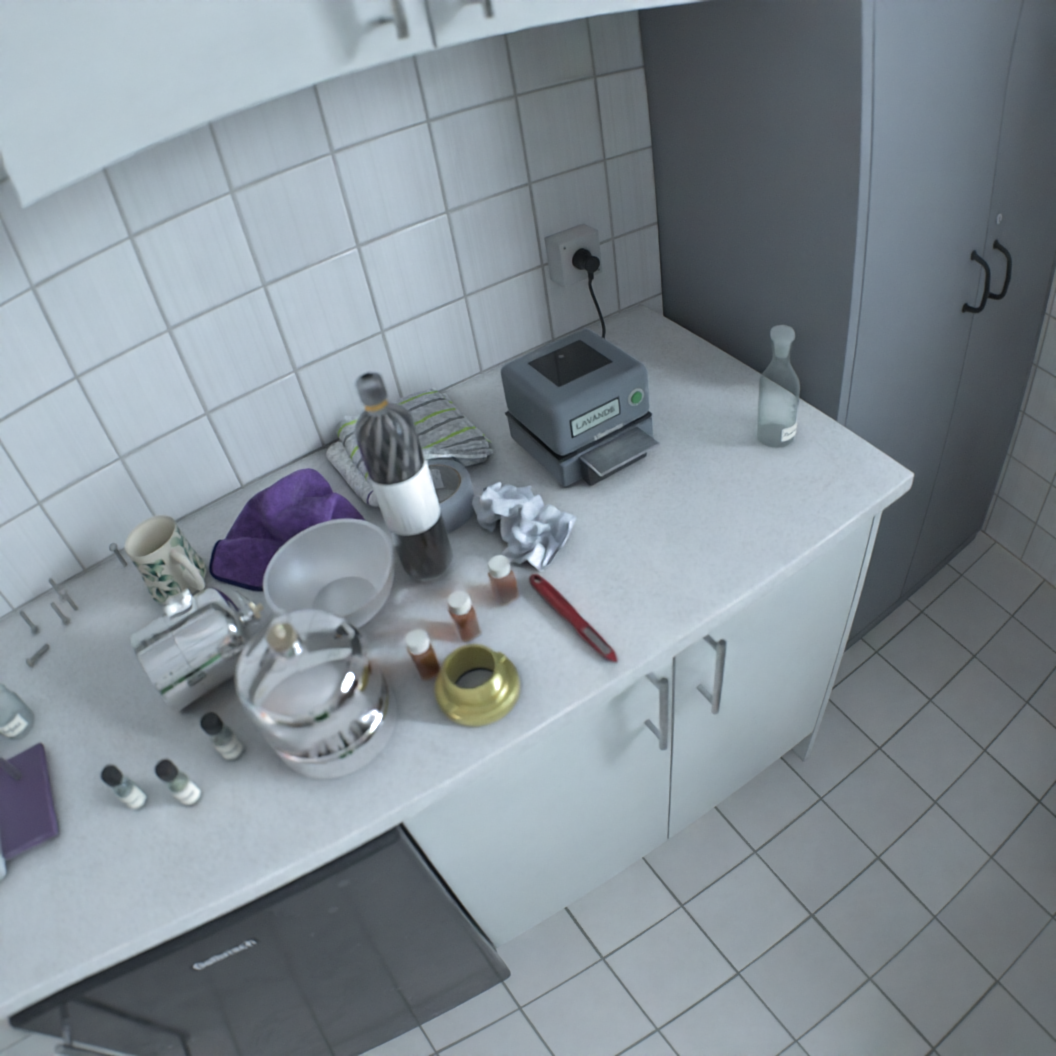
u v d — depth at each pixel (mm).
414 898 896
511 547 972
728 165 1083
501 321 1275
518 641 890
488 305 1243
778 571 903
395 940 949
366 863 784
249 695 725
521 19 692
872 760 1585
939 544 1784
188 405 1058
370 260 1088
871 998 1191
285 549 964
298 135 922
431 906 936
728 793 1433
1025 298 1351
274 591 934
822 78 832
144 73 543
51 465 979
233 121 864
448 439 1134
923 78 830
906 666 1745
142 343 968
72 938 657
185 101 578
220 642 841
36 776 798
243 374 1081
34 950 646
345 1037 1121
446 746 801
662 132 1173
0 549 993
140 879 711
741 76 952
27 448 944
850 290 996
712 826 1553
